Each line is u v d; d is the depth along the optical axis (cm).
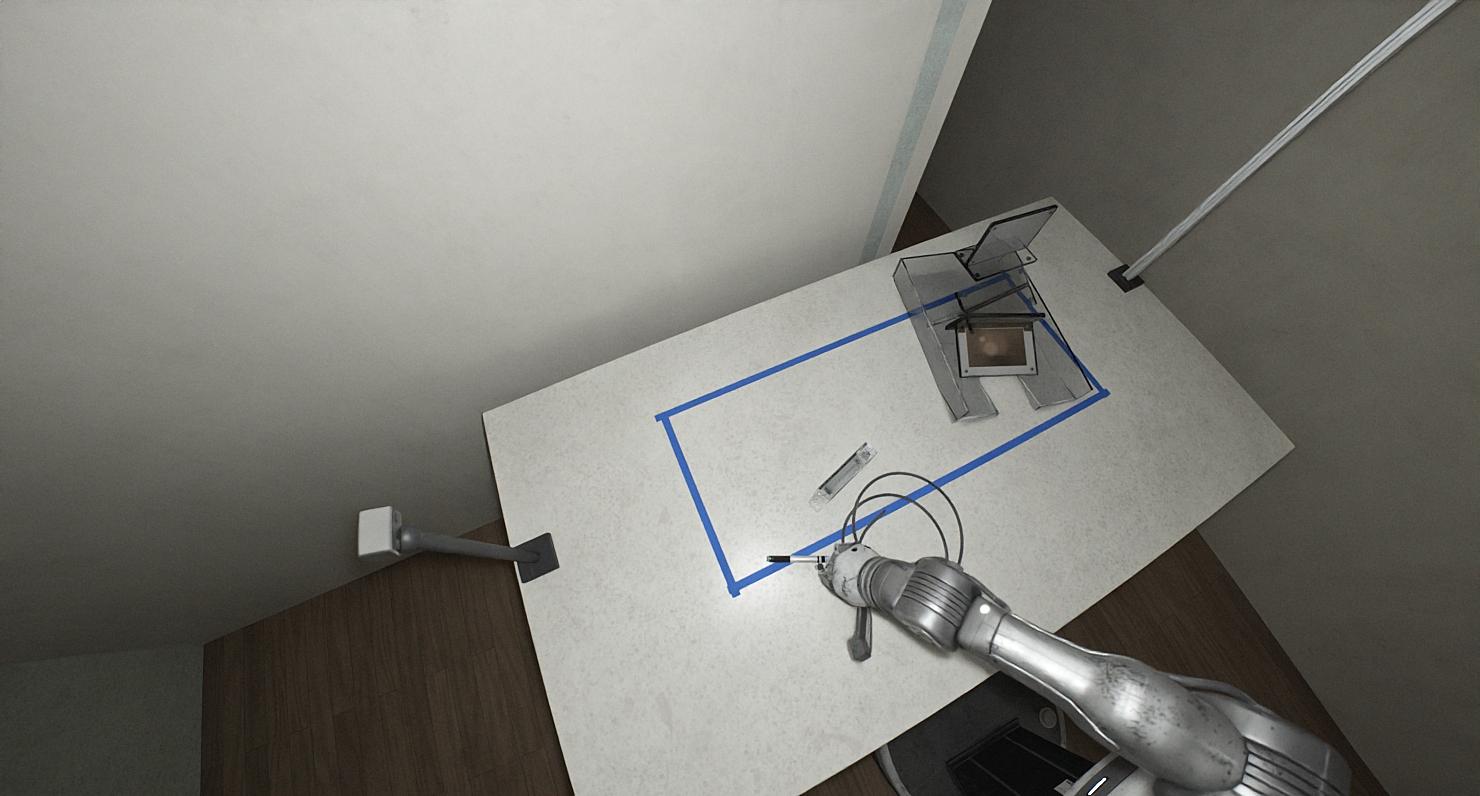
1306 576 110.9
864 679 56.5
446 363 71.8
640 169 57.2
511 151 47.7
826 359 77.8
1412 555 87.3
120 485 58.4
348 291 52.5
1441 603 84.8
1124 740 24.3
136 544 70.9
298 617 127.6
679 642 58.5
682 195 63.9
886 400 74.3
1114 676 26.1
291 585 115.9
